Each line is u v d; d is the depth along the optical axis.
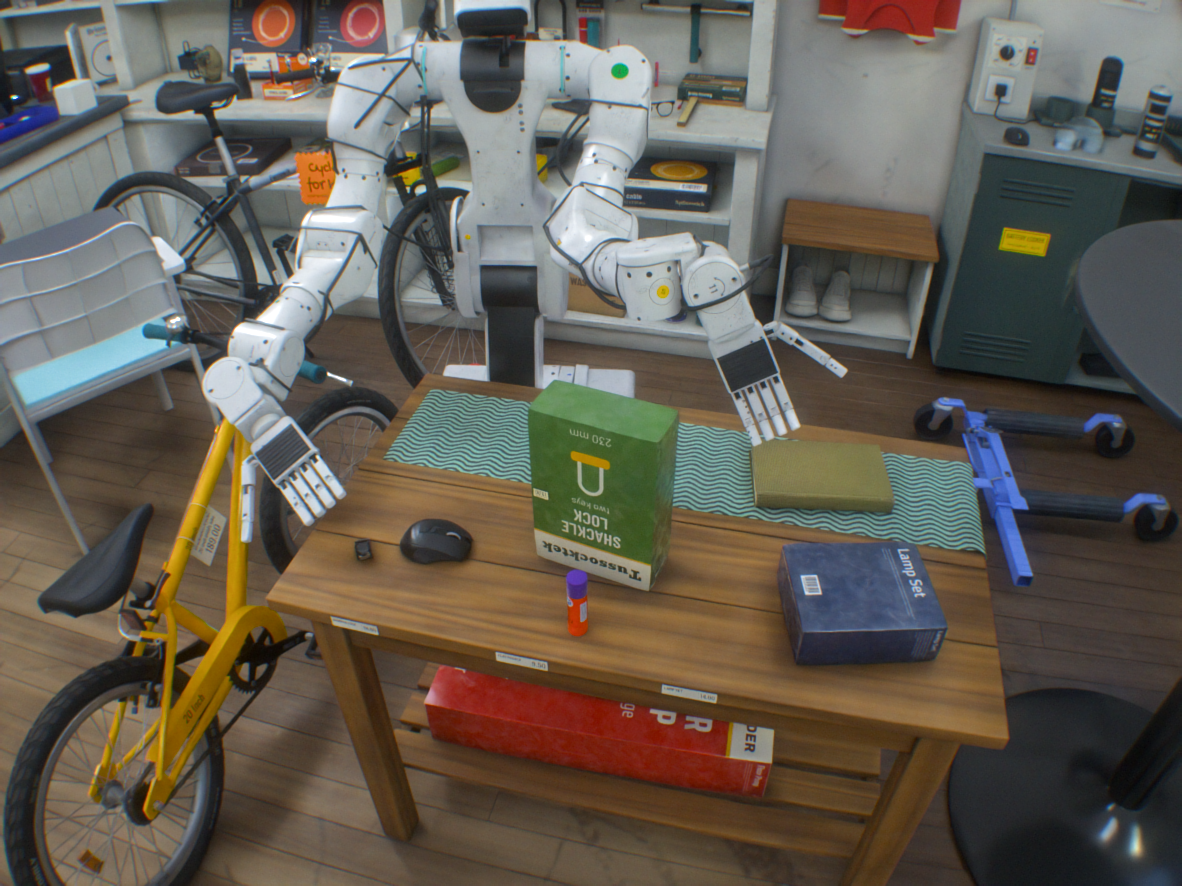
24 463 2.552
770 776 1.509
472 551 1.242
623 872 1.562
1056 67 2.630
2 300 1.854
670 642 1.108
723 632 1.121
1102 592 2.115
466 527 1.283
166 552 2.243
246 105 2.875
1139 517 2.235
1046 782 1.626
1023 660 1.948
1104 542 2.265
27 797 1.176
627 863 1.577
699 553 1.239
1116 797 1.503
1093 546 2.253
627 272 1.123
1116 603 2.082
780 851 1.591
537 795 1.485
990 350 2.788
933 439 2.637
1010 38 2.480
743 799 1.684
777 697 1.037
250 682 1.661
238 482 1.711
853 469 1.341
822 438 1.459
